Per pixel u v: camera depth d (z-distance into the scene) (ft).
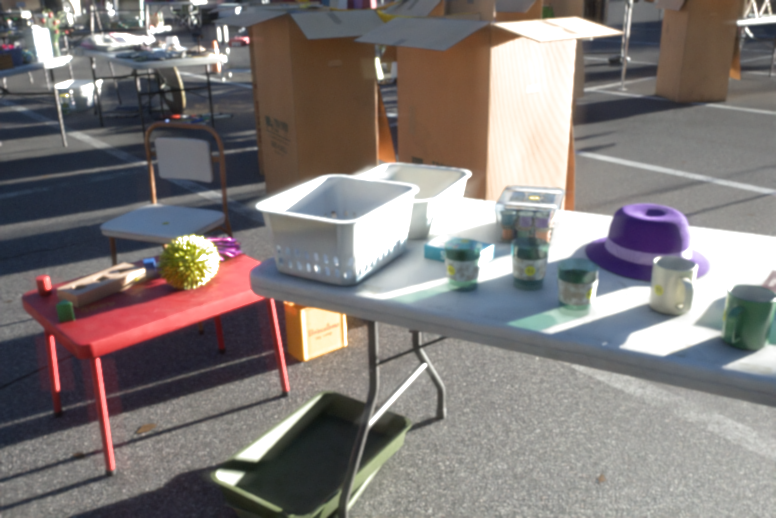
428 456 7.294
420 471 7.079
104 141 21.603
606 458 7.203
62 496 6.843
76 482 7.029
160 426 7.877
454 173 6.719
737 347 4.225
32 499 6.812
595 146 19.666
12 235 13.853
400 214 5.509
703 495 6.669
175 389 8.575
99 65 40.297
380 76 32.860
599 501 6.626
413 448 7.422
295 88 13.486
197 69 37.583
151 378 8.821
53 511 6.652
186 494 6.835
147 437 7.693
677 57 25.413
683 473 6.964
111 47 21.663
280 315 10.370
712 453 7.239
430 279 5.281
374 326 6.060
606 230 6.178
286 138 14.284
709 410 7.937
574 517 6.441
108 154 20.008
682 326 4.512
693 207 14.567
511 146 10.400
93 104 27.296
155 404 8.283
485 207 6.842
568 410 7.997
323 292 5.147
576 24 10.040
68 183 17.274
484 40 9.660
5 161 19.506
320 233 5.054
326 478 6.683
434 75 10.608
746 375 3.967
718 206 14.594
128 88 31.743
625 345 4.302
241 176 17.528
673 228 5.222
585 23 10.159
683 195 15.337
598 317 4.653
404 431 6.946
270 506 6.003
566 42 10.480
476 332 4.666
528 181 10.839
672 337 4.382
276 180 15.237
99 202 15.760
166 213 10.088
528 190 6.267
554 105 10.700
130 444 7.584
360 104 14.236
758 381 3.933
